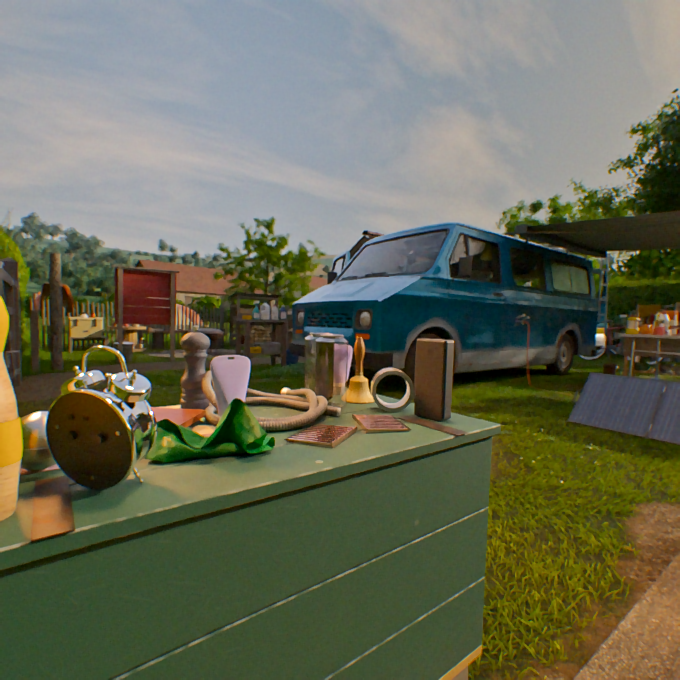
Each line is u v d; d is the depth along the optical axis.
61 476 0.482
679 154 8.890
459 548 0.759
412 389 0.883
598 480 1.943
